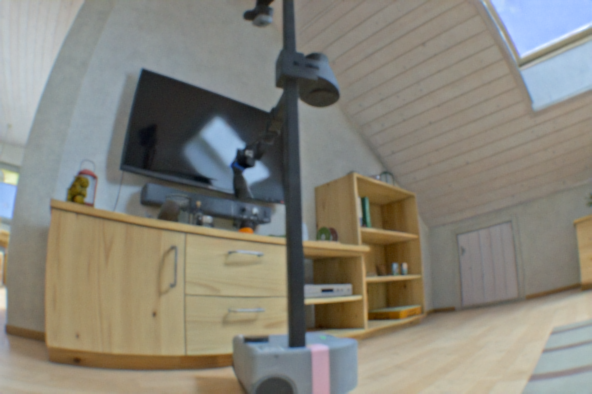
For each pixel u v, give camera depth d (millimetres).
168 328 948
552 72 1737
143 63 1617
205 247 1130
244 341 799
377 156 2823
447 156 2496
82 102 1339
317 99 1063
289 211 809
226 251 1180
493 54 1792
